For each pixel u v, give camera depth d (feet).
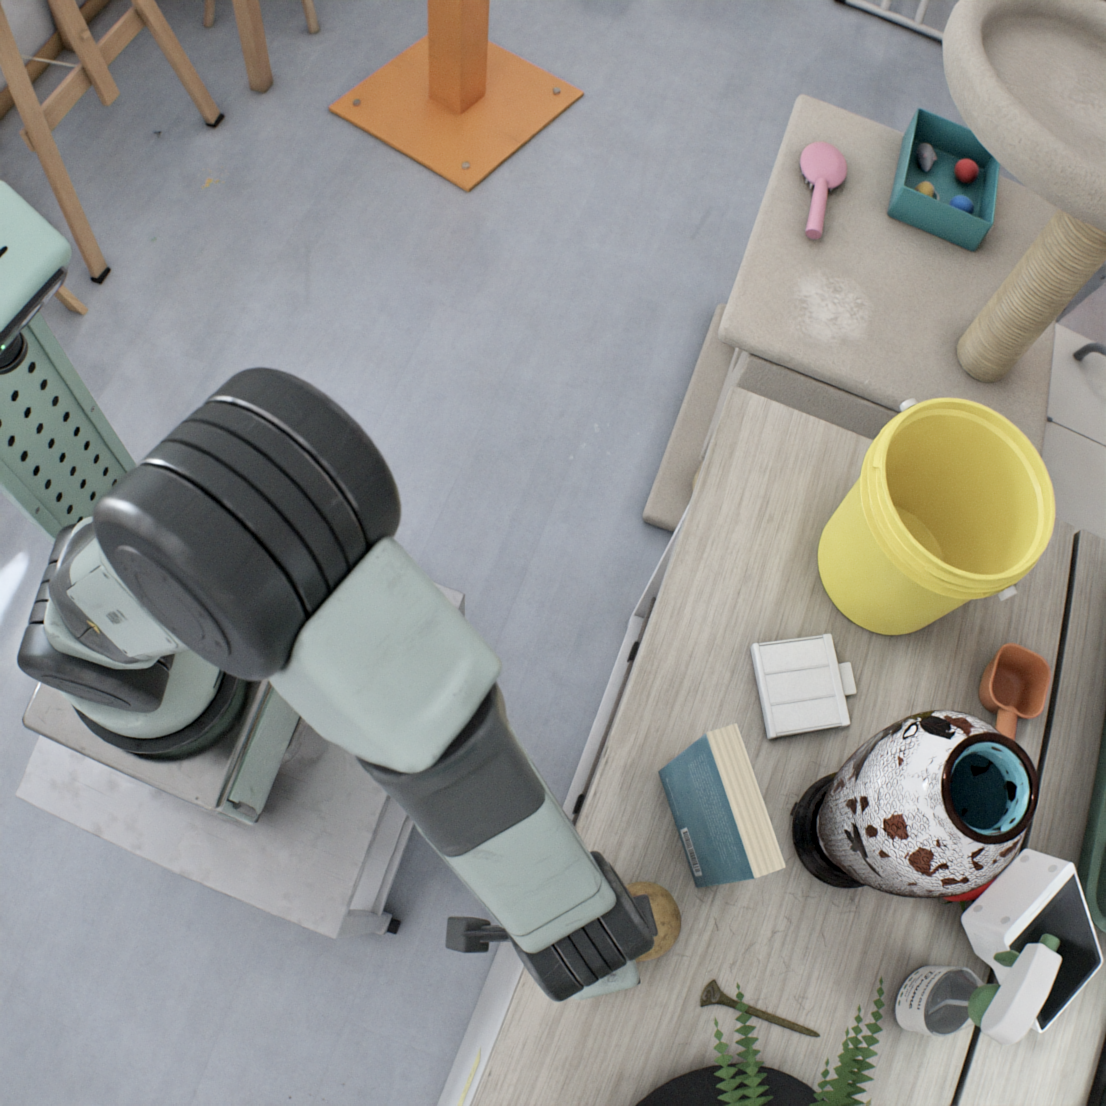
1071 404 5.123
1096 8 3.037
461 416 6.278
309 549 1.177
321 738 3.416
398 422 6.224
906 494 3.169
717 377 6.408
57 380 2.214
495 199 6.976
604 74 7.601
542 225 6.919
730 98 7.632
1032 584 3.209
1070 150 2.650
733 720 2.944
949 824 2.004
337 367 6.336
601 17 7.896
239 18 6.517
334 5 7.715
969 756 2.388
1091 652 3.134
